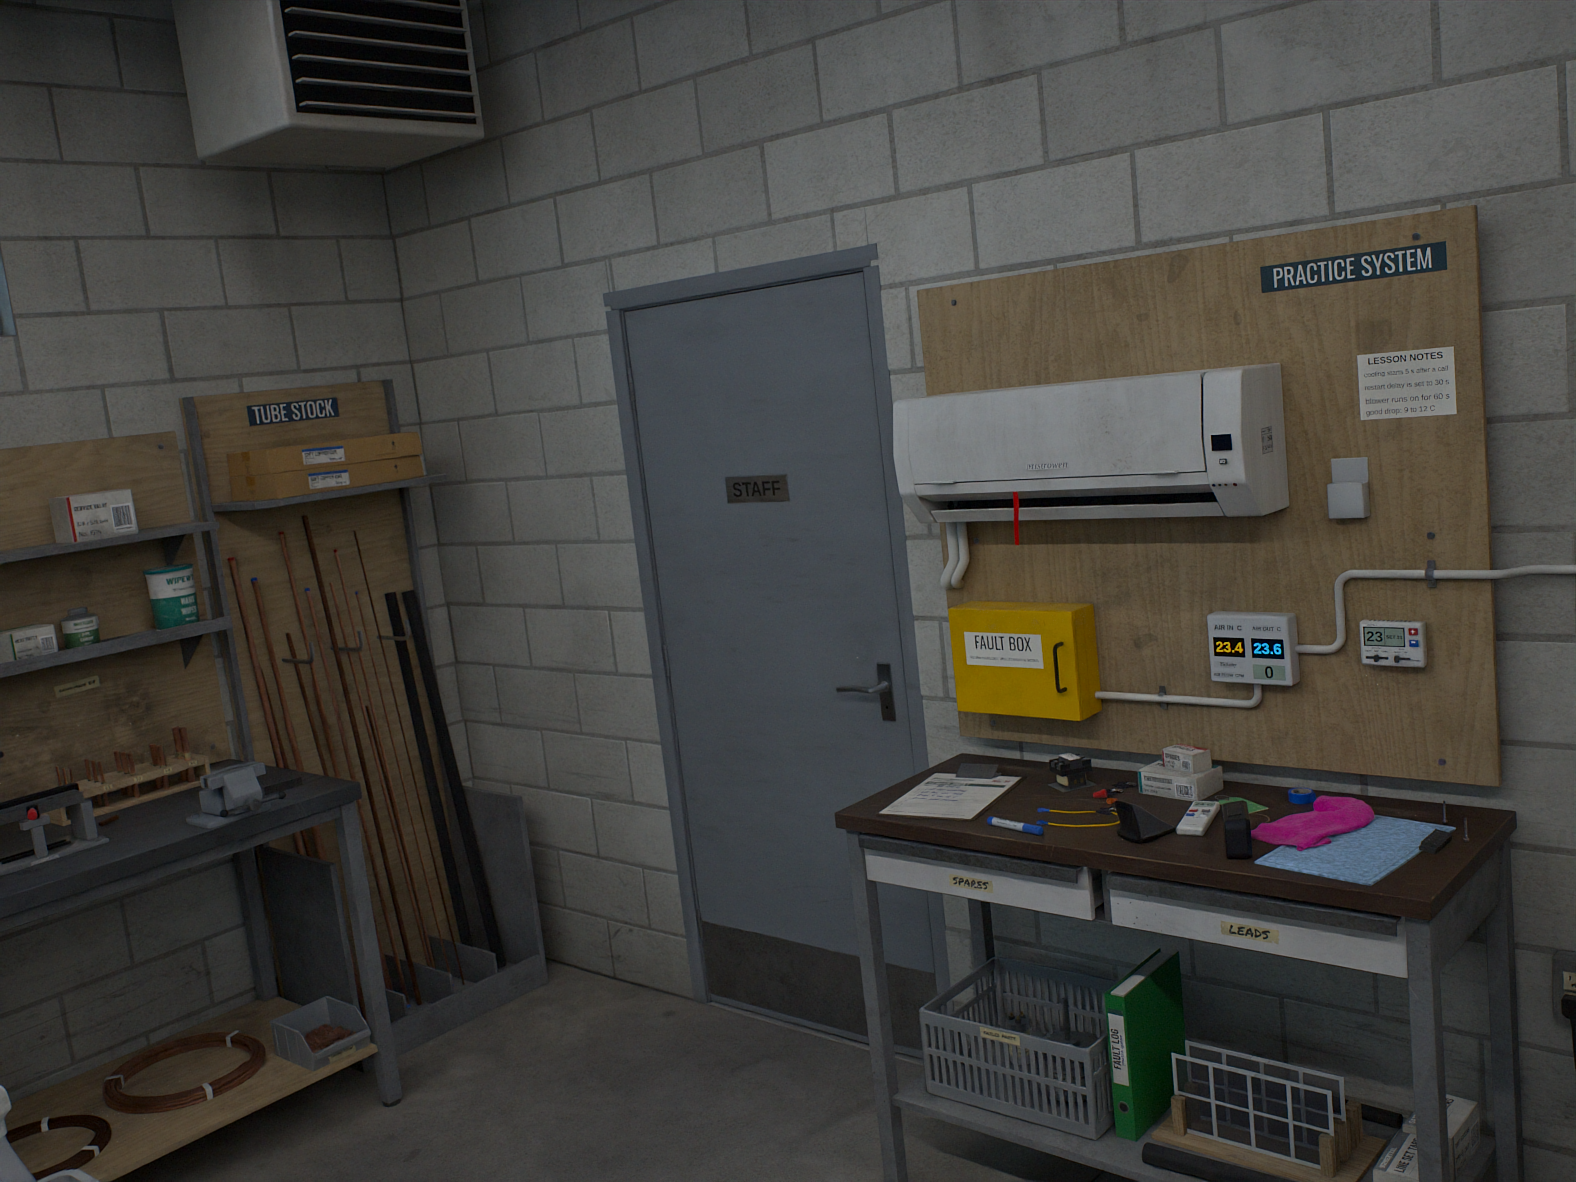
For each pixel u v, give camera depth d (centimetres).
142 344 405.0
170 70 410.1
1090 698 314.5
